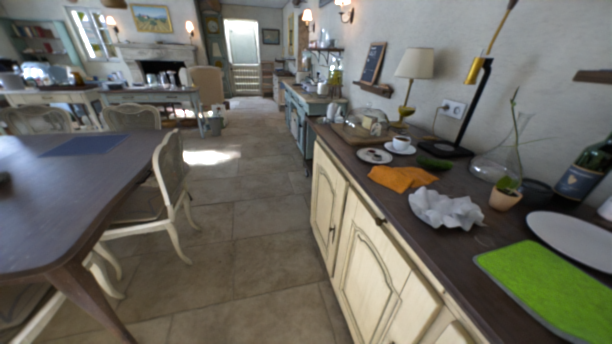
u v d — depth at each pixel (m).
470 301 0.417
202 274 1.456
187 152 3.133
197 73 3.884
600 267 0.478
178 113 4.911
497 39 0.948
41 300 0.855
